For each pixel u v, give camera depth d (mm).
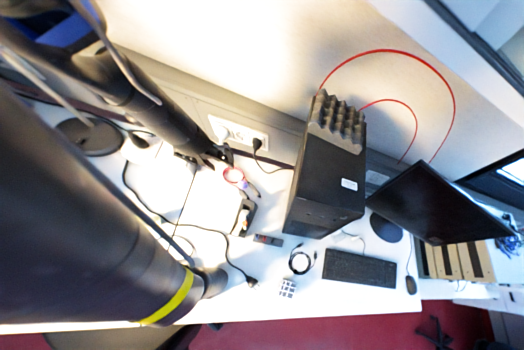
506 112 208
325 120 359
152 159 497
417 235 784
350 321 1568
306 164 338
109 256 96
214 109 477
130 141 483
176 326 669
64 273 80
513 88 184
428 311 1997
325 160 361
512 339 2012
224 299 514
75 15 136
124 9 339
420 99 479
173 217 518
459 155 685
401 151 681
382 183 805
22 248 62
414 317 1887
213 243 543
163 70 418
